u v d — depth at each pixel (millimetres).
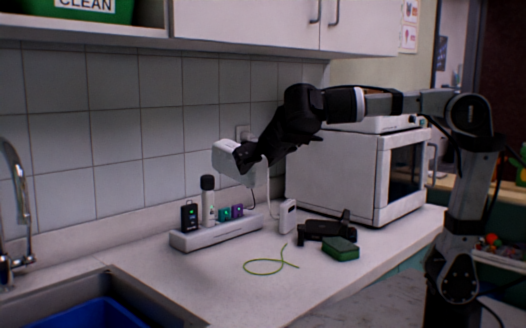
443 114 671
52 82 1030
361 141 1329
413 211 1537
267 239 1263
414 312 841
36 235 1042
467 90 3454
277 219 1442
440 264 724
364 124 1314
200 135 1384
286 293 947
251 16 1051
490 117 640
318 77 1811
